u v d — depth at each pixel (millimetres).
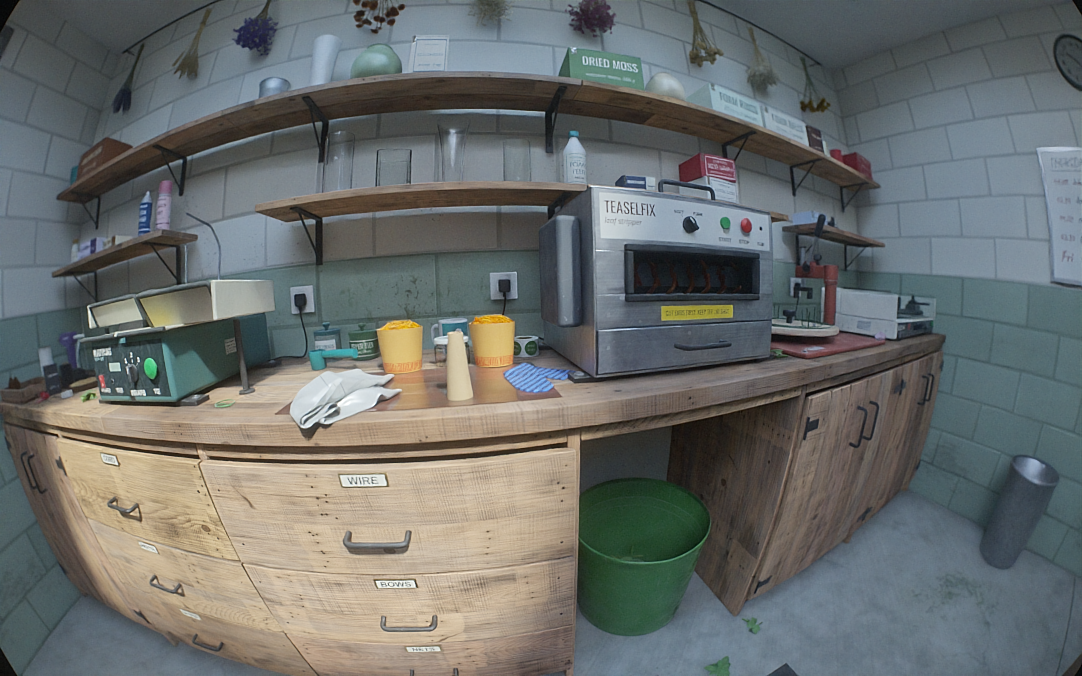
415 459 934
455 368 556
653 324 651
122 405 390
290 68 783
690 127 1067
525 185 847
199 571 406
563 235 642
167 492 378
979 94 450
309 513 460
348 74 851
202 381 523
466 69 945
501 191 862
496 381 672
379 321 1022
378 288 1005
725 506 962
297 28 747
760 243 689
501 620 580
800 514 765
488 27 929
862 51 987
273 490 440
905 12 528
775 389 642
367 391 533
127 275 710
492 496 529
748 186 1257
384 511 491
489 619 573
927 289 1090
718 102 947
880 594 661
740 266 816
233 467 417
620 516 1185
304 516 459
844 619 643
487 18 920
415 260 1019
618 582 791
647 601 788
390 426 475
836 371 699
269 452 449
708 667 653
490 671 605
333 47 702
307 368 800
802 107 1268
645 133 1122
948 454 927
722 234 660
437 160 986
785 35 1142
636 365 651
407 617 531
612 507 1176
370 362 871
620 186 996
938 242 980
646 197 610
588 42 1017
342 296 980
